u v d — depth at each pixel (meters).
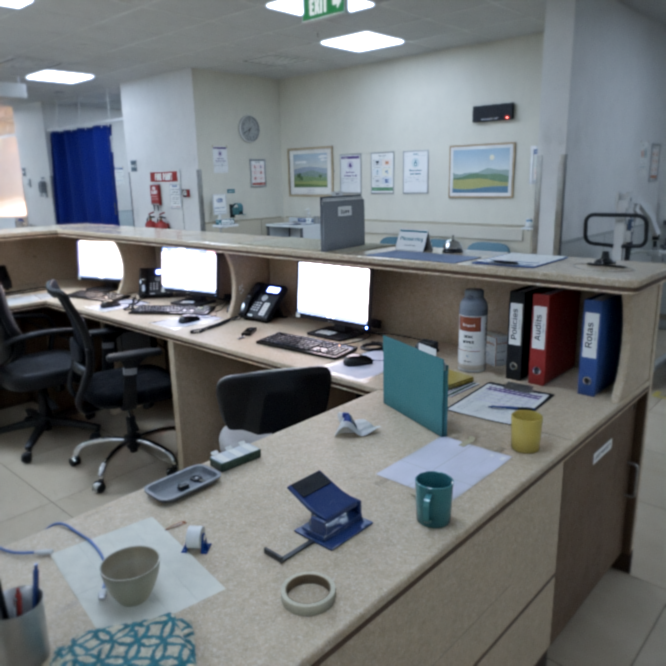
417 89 6.398
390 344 1.881
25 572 1.149
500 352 2.314
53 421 3.639
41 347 4.041
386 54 6.302
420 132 6.472
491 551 1.442
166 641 0.918
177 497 1.376
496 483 1.443
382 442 1.679
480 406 1.915
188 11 4.550
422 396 1.758
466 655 1.425
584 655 1.948
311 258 2.634
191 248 3.212
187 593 1.080
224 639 0.971
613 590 2.248
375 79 6.725
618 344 2.086
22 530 2.718
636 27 4.883
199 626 1.000
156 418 3.972
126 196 10.759
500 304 2.464
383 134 6.793
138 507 1.370
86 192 8.916
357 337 2.787
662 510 2.771
